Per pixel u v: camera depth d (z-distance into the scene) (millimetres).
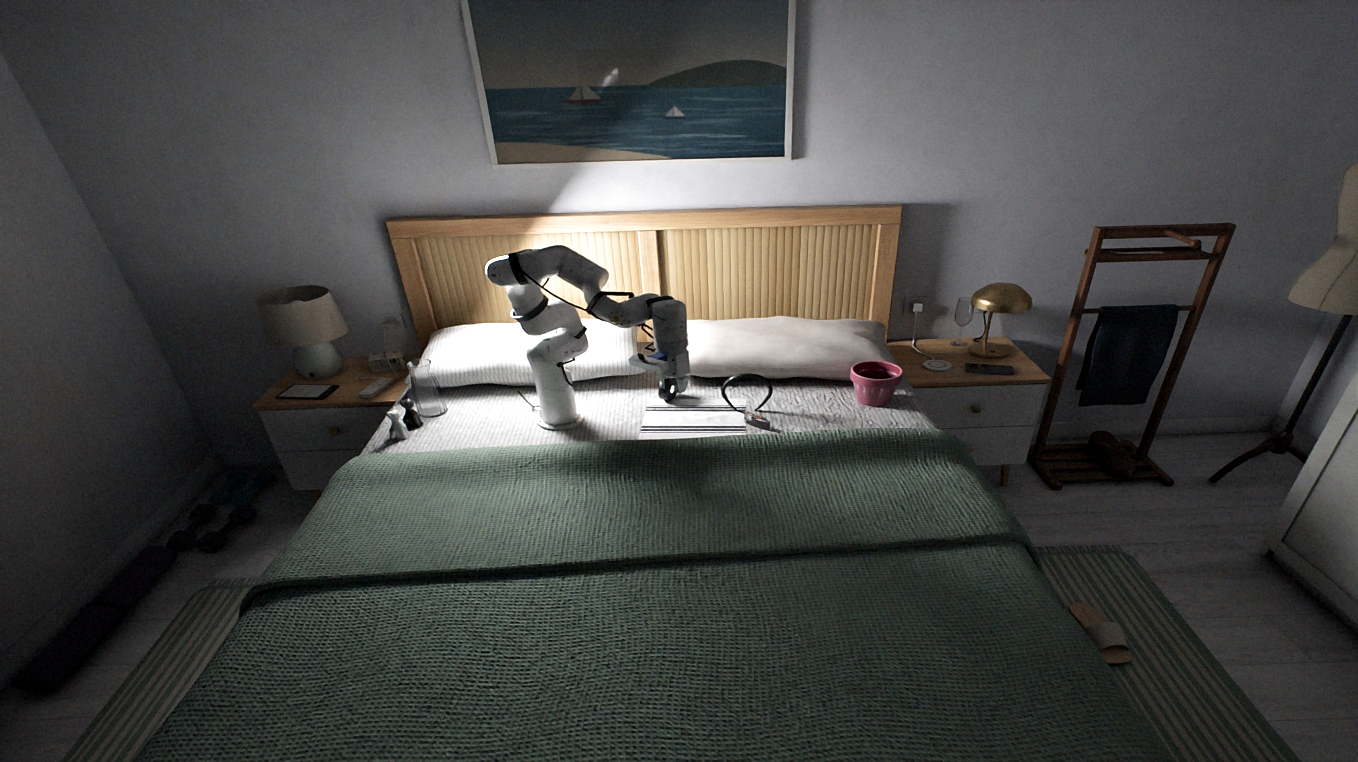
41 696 2128
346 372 2781
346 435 2647
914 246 2760
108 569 2540
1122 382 2869
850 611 1509
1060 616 1487
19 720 2058
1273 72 2462
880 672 1367
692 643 1440
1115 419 3259
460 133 2466
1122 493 2912
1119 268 2844
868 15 2315
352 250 2680
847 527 1742
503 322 2827
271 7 2238
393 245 2616
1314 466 2300
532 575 1626
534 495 1888
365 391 2594
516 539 1725
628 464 1962
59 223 2442
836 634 1454
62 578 2373
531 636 1464
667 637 1455
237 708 1315
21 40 2267
